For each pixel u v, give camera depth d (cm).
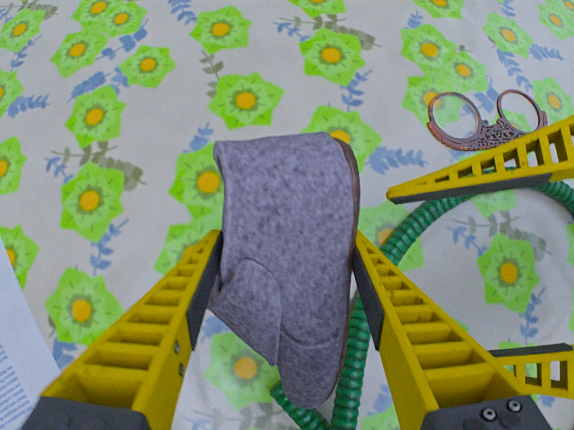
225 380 21.7
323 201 13.2
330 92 27.8
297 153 13.5
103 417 6.0
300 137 14.3
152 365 7.6
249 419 21.1
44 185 24.7
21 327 21.6
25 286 22.5
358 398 19.6
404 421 7.6
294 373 15.2
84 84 27.2
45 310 22.1
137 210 24.5
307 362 14.5
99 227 24.0
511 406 6.2
